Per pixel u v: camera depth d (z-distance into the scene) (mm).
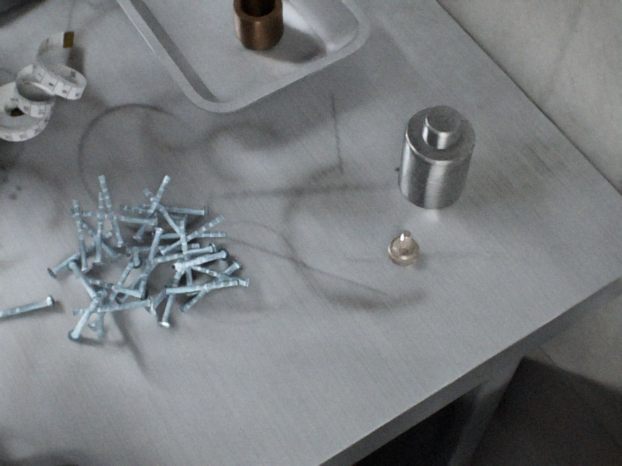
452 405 888
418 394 548
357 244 600
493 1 645
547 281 586
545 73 632
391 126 647
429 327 570
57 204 615
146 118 651
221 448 532
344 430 538
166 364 558
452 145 570
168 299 573
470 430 923
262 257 595
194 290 569
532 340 587
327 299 580
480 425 933
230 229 605
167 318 567
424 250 597
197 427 539
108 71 672
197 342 565
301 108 655
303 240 601
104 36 689
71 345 564
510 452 1035
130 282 586
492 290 583
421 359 560
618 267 591
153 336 567
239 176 626
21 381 553
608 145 608
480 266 591
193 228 606
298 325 571
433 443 976
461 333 568
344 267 591
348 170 628
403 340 566
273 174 627
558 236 602
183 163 631
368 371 556
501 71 671
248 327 570
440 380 553
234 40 685
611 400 772
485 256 595
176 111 654
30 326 571
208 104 619
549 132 644
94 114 652
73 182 624
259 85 664
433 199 600
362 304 578
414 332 568
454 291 582
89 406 545
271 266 592
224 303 578
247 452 531
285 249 598
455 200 612
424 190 594
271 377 554
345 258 594
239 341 566
